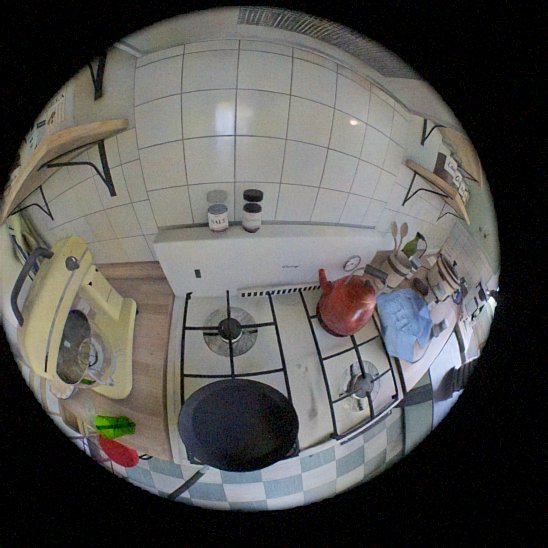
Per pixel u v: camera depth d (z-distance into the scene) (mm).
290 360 379
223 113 221
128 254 447
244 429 213
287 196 378
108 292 324
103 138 180
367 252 466
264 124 246
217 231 363
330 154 294
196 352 386
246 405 261
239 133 257
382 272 303
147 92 144
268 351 401
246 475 313
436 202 366
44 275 114
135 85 117
